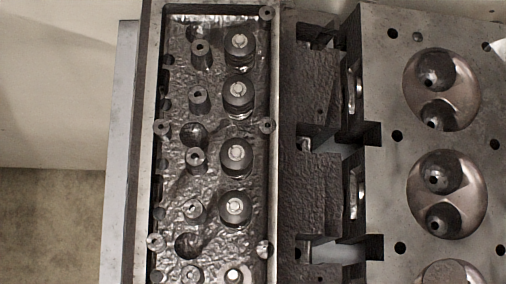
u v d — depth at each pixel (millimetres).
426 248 635
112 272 775
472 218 665
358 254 784
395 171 649
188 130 675
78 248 1673
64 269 1658
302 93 681
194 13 702
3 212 1694
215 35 700
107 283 772
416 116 692
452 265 651
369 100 662
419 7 811
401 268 625
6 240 1675
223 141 669
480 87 695
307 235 661
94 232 1684
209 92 683
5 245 1672
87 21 870
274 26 676
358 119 671
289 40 689
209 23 703
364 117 656
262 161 664
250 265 637
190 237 648
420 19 700
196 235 650
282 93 671
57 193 1710
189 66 690
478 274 644
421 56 708
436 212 692
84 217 1694
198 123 678
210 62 682
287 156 656
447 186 700
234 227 624
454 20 710
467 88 703
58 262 1663
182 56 693
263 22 684
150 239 618
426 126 669
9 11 839
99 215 1696
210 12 701
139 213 624
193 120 675
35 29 894
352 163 678
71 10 838
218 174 660
